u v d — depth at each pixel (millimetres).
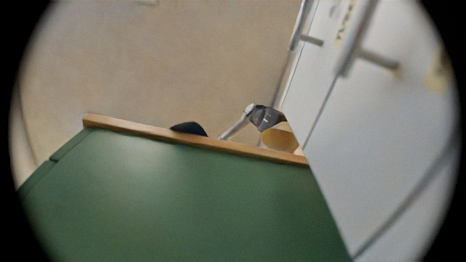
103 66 1774
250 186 272
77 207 183
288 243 208
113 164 247
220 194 248
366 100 160
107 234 170
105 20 1572
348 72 135
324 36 259
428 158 98
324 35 260
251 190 266
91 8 1514
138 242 173
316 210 260
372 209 131
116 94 1915
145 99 1943
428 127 101
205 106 1977
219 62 1764
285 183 295
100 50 1699
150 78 1838
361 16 118
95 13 1538
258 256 189
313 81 270
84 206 187
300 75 323
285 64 1768
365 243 129
